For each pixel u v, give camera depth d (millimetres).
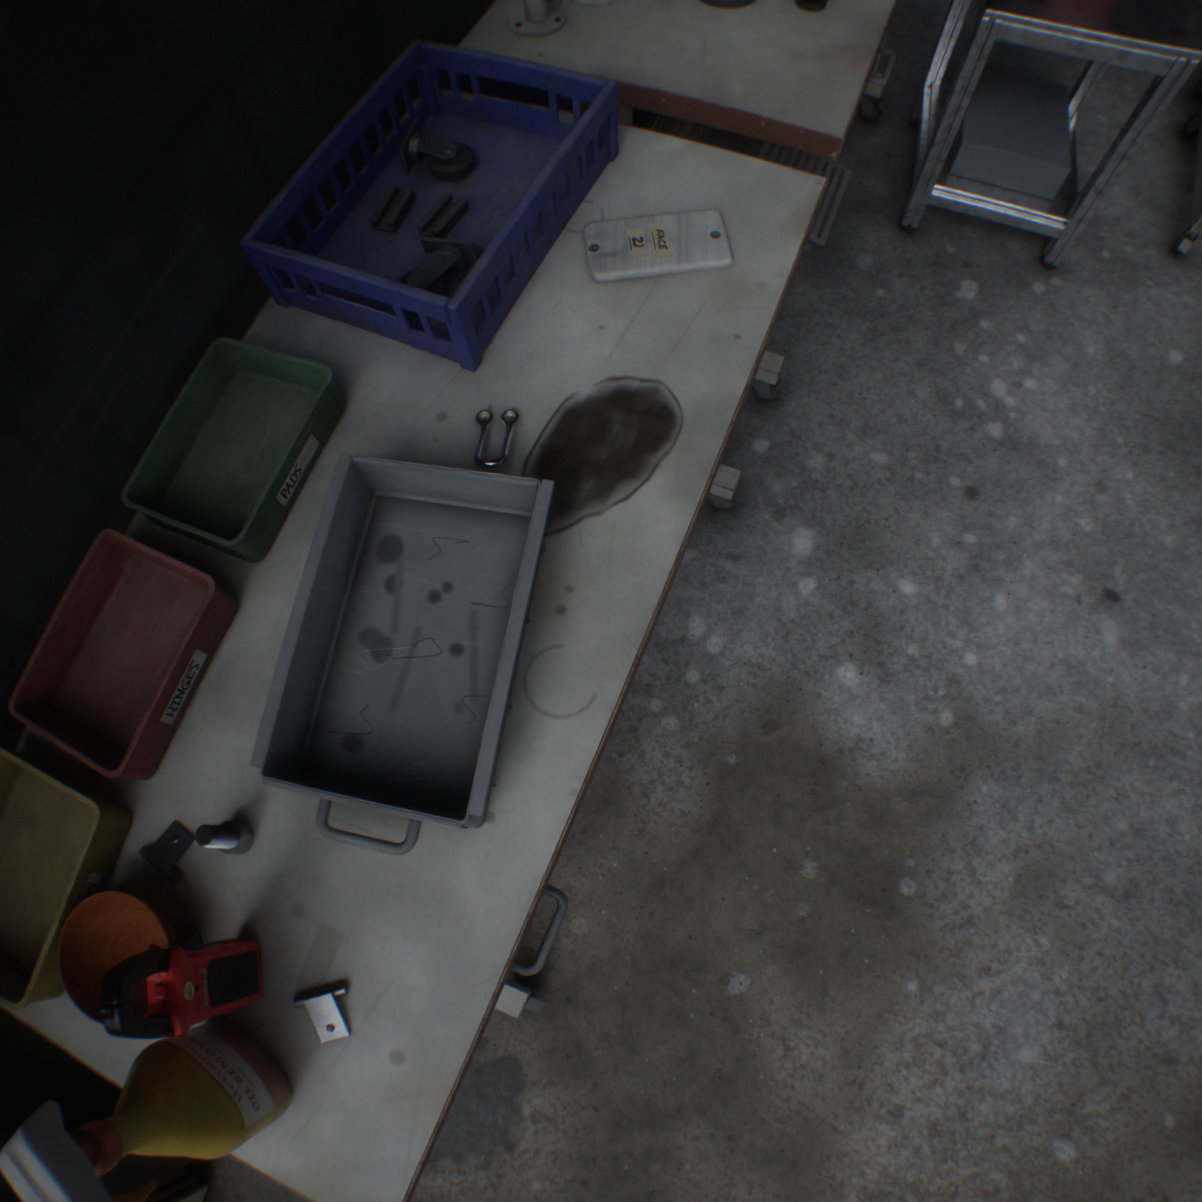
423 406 804
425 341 801
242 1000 596
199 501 782
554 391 801
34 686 690
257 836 682
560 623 727
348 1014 632
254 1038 628
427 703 708
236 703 720
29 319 600
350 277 730
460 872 666
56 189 572
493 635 724
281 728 649
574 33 981
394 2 866
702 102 929
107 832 652
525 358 815
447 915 655
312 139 851
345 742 701
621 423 785
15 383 612
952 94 1403
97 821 632
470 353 779
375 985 639
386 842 633
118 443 763
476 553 749
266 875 671
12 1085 888
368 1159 594
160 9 585
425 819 607
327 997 624
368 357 827
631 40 970
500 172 893
